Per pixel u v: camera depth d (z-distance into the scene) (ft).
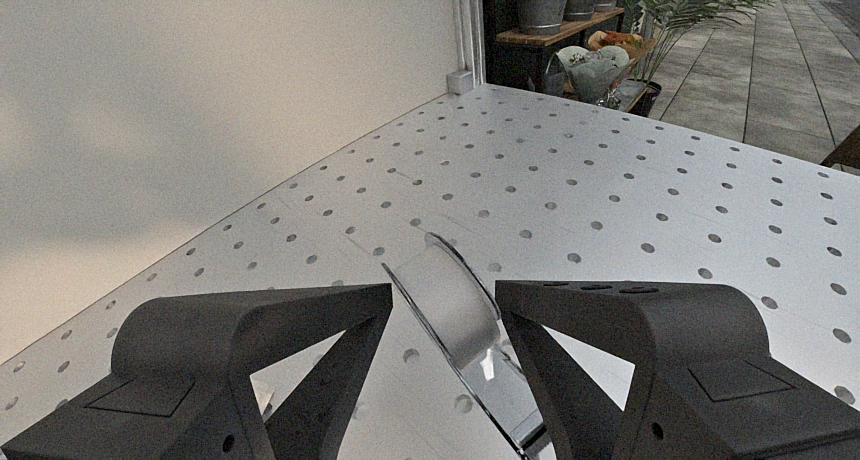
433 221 1.025
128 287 0.972
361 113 1.509
